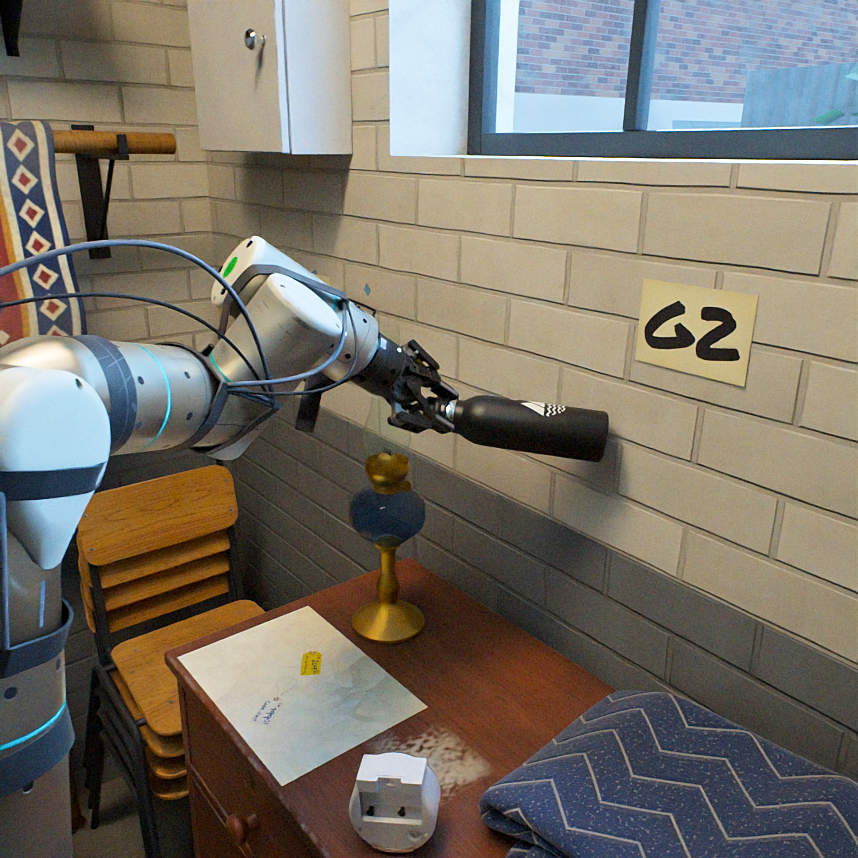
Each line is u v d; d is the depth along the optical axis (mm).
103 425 543
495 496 1369
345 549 1842
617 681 1225
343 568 1869
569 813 858
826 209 842
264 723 1106
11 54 1698
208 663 1234
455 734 1090
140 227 1956
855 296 836
